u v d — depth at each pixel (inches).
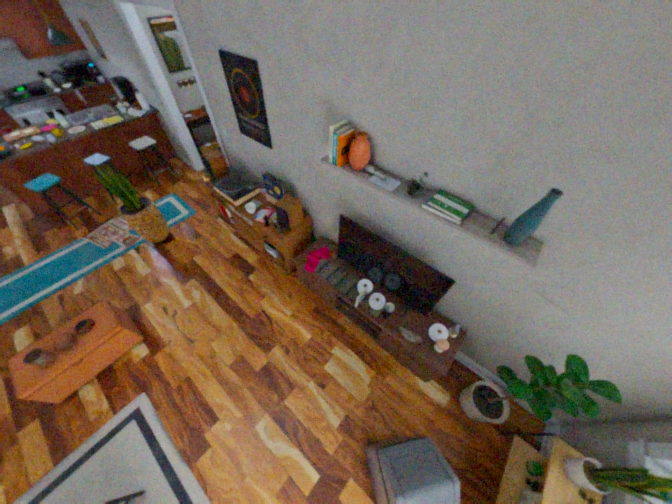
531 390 58.70
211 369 88.41
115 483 68.56
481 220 50.99
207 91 96.99
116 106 145.44
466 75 39.75
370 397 83.48
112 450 73.22
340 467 71.81
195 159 162.01
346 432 77.20
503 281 58.78
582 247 43.38
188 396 82.86
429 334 74.68
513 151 41.74
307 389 84.79
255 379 86.55
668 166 31.21
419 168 55.66
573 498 51.45
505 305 62.69
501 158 43.58
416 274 66.47
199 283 111.34
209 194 120.24
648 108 29.55
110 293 107.41
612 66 29.50
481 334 75.59
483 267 60.23
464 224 50.16
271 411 80.52
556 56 32.07
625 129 31.84
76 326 78.47
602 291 45.44
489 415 72.63
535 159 40.35
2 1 137.36
